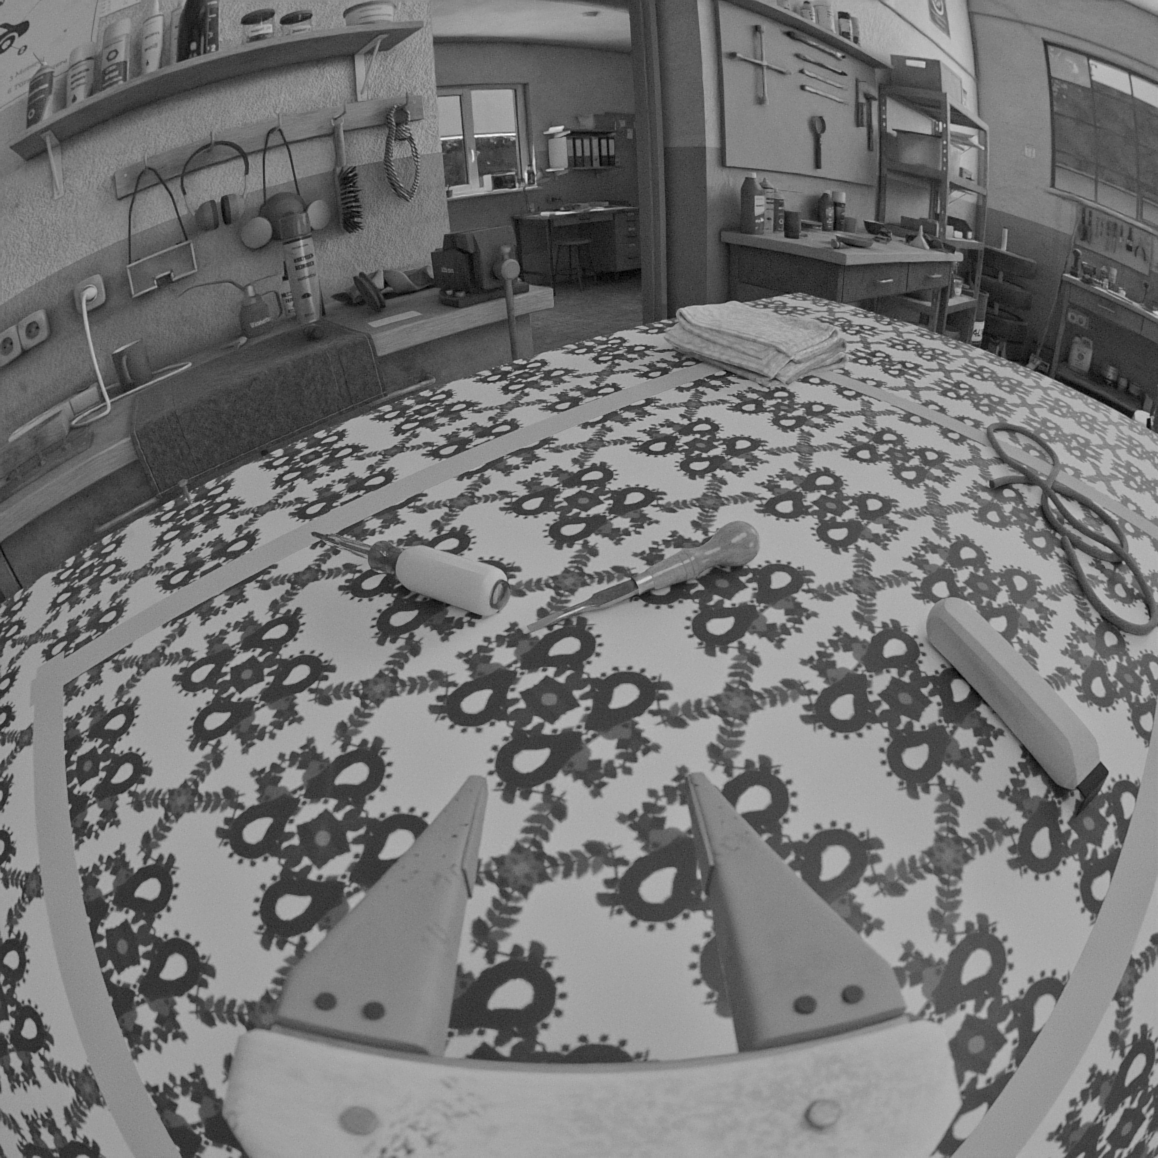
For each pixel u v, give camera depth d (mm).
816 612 379
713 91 1526
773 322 774
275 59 735
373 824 273
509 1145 56
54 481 604
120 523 745
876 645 351
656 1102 64
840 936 100
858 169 2172
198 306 1008
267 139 874
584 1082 69
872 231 2286
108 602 429
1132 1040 107
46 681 346
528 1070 79
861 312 1047
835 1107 57
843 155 2059
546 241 5098
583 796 285
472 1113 62
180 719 325
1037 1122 100
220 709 333
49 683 345
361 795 287
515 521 482
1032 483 499
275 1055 66
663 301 2125
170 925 212
